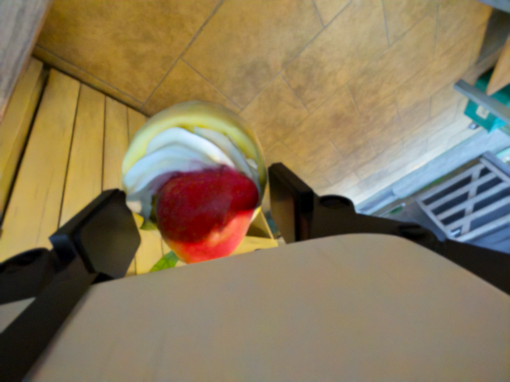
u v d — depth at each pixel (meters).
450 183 4.022
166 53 0.914
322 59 1.205
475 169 3.872
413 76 1.593
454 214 4.003
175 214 0.082
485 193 3.716
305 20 1.009
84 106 0.748
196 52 0.953
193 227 0.082
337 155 2.114
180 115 0.093
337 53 1.209
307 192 0.073
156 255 0.620
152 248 0.624
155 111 1.098
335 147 1.989
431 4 1.176
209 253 0.086
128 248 0.095
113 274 0.080
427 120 2.203
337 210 0.064
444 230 3.886
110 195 0.091
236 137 0.098
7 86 0.147
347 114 1.665
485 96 1.702
